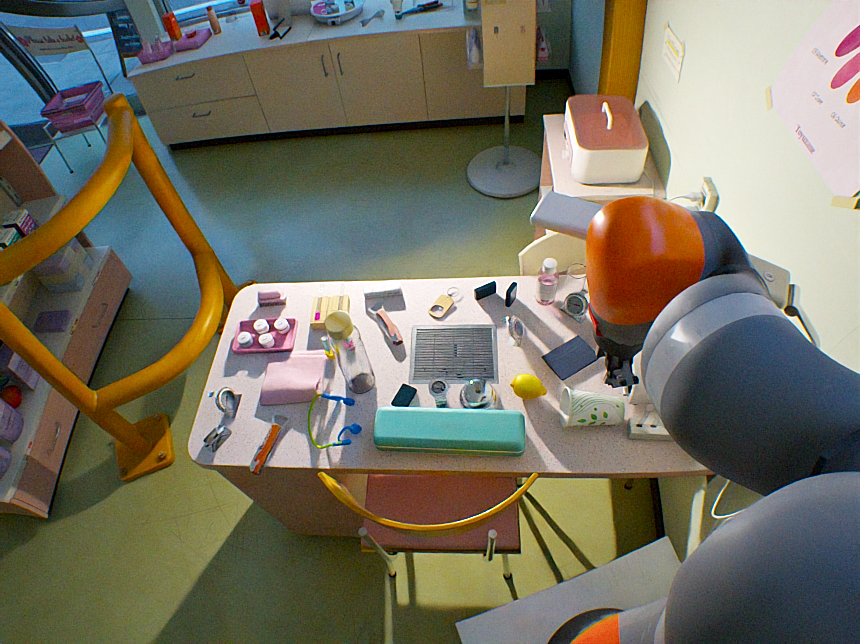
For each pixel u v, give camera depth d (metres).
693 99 1.202
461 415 1.021
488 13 1.870
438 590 1.563
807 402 0.297
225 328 1.296
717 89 1.044
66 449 1.988
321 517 1.482
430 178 2.663
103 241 2.722
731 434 0.335
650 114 1.578
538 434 1.038
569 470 0.989
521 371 1.124
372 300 1.290
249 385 1.191
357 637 1.509
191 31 2.607
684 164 1.330
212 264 1.945
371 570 1.621
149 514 1.808
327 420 1.114
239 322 1.278
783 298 0.588
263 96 2.755
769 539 0.221
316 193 2.707
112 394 1.648
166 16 2.639
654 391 0.408
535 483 1.714
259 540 1.716
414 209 2.546
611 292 0.528
